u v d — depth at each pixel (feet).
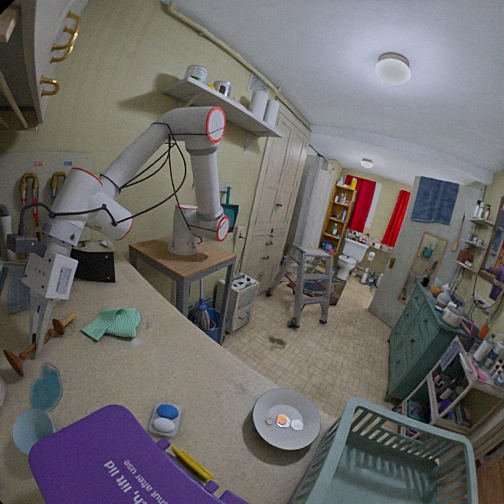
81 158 1.799
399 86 2.522
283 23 1.834
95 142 1.892
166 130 1.666
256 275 7.286
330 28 1.715
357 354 5.585
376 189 11.517
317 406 3.685
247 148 4.391
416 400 3.268
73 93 1.296
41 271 0.696
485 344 1.944
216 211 2.459
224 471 0.560
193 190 3.730
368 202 11.786
